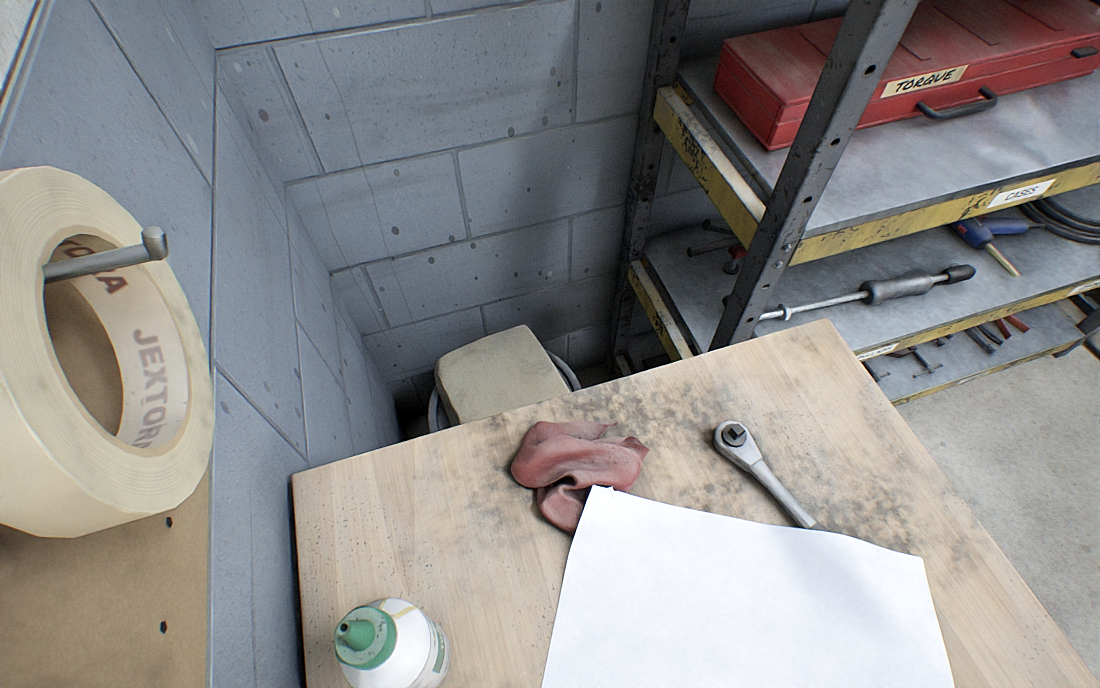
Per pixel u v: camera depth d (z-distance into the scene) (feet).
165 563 0.886
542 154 3.158
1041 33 2.610
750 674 1.372
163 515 0.916
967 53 2.510
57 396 0.506
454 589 1.479
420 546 1.540
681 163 3.564
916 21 2.666
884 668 1.370
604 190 3.535
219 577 1.179
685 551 1.534
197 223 1.576
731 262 3.769
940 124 2.620
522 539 1.552
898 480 1.652
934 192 2.356
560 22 2.593
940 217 2.503
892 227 2.437
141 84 1.459
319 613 1.445
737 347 1.913
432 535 1.557
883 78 2.395
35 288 0.516
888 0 1.478
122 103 1.326
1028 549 4.401
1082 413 5.071
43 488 0.494
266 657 1.287
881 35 1.564
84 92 1.171
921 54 2.491
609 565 1.508
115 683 0.716
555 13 2.552
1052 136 2.573
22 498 0.494
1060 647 1.410
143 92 1.458
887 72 2.421
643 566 1.510
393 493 1.623
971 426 4.993
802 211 2.114
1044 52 2.593
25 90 0.980
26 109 0.969
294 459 1.842
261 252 2.105
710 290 3.742
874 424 1.753
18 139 0.928
